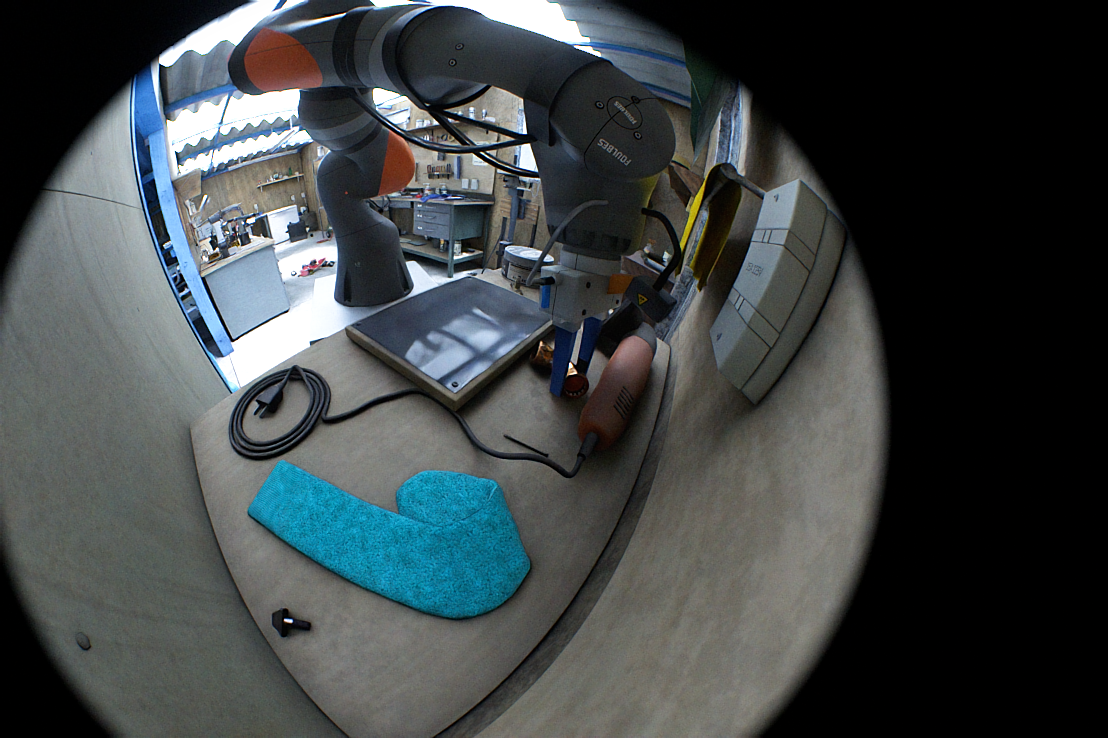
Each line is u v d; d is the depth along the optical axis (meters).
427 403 0.301
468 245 2.642
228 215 3.450
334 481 0.238
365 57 0.064
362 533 0.201
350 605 0.169
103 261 0.092
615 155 0.084
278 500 0.214
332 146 0.274
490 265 2.760
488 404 0.301
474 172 1.988
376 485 0.238
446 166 2.120
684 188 0.697
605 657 0.068
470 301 0.411
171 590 0.087
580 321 0.230
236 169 2.769
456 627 0.161
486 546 0.182
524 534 0.209
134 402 0.149
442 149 0.205
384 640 0.152
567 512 0.219
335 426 0.279
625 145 0.073
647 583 0.088
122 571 0.054
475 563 0.181
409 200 2.157
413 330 0.351
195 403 0.352
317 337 0.552
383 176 0.400
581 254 0.189
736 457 0.072
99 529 0.052
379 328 0.355
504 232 2.150
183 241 0.950
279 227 4.236
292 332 1.918
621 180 0.106
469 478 0.233
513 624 0.160
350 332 0.359
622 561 0.131
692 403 0.166
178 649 0.056
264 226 4.295
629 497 0.234
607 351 0.384
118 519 0.073
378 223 0.516
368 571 0.181
